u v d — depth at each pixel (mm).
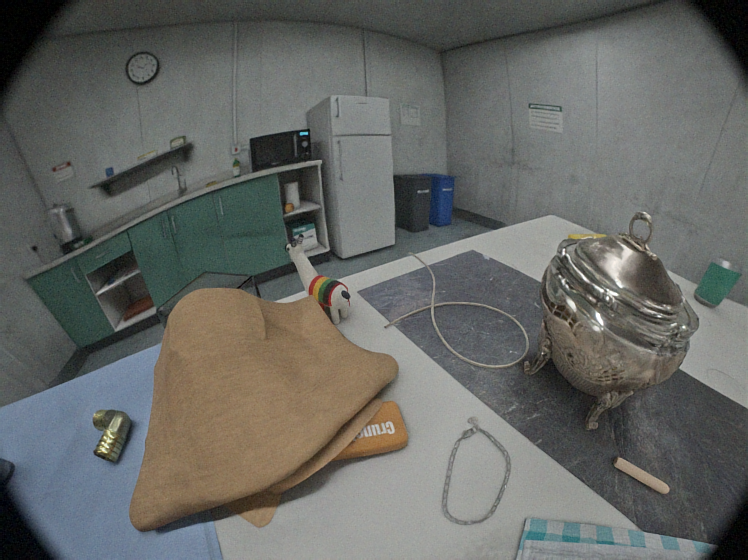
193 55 848
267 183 1494
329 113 1444
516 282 302
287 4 850
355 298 289
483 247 412
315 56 1485
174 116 1075
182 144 1182
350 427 129
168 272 1272
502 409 148
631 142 898
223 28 836
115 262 1204
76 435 68
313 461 102
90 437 74
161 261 1205
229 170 1690
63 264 597
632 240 89
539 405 142
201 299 135
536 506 74
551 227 553
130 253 1305
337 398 131
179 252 1284
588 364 95
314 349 184
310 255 1970
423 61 2043
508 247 413
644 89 585
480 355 199
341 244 2006
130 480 64
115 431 79
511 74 1554
